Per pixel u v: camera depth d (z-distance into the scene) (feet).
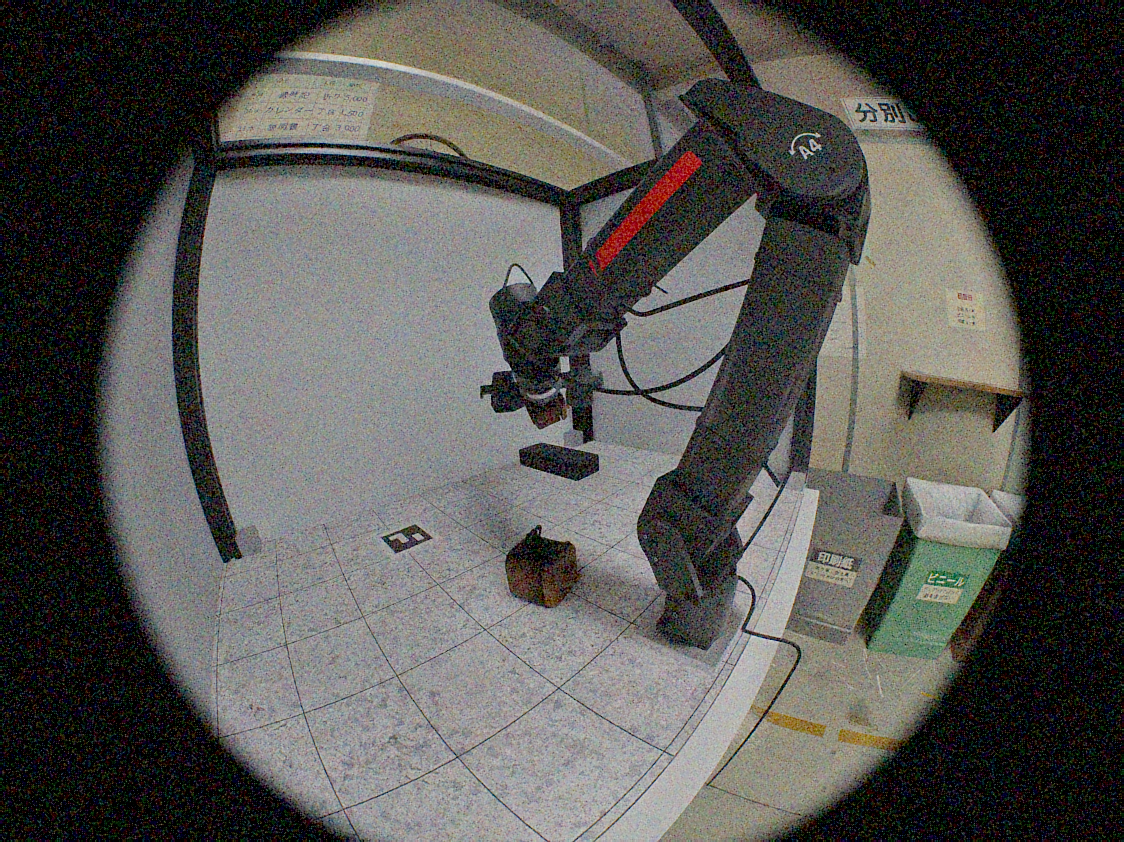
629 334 2.584
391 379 1.844
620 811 0.341
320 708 0.516
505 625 0.956
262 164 0.927
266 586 0.967
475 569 1.268
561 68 2.844
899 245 2.404
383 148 1.367
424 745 0.496
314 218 1.303
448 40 1.735
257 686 0.490
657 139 4.429
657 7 2.287
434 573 1.231
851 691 1.945
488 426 2.400
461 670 0.760
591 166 3.500
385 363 1.803
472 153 2.383
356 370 1.678
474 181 1.956
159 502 0.536
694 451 0.692
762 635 0.720
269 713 0.422
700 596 0.678
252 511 1.261
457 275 2.057
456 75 1.982
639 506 1.746
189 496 0.831
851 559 2.626
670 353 2.374
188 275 0.770
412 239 1.779
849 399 3.507
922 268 2.242
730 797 1.363
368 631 0.866
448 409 2.154
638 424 2.701
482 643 0.873
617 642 0.860
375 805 0.293
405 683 0.684
